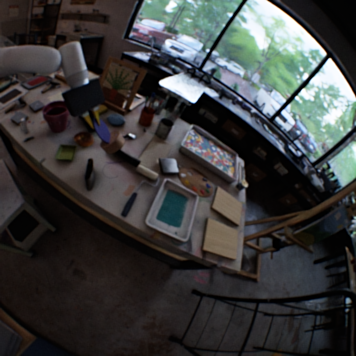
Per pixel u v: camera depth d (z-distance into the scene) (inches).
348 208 24.09
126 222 20.32
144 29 204.28
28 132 19.05
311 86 596.14
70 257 33.27
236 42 542.58
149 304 35.07
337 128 795.46
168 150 32.87
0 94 17.64
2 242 13.90
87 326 22.84
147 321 31.22
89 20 62.85
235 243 25.52
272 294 52.56
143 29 204.02
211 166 34.22
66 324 19.98
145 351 23.68
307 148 426.58
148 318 31.99
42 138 20.26
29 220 23.94
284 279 61.16
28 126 19.62
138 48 79.54
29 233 24.54
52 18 54.50
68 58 10.10
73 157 20.90
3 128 16.52
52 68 8.64
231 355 27.75
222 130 83.37
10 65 5.01
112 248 41.02
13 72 5.77
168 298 38.42
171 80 46.92
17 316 11.78
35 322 14.47
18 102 20.35
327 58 41.74
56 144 21.22
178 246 21.54
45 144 20.07
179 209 25.36
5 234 23.97
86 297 28.65
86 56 81.46
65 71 11.12
